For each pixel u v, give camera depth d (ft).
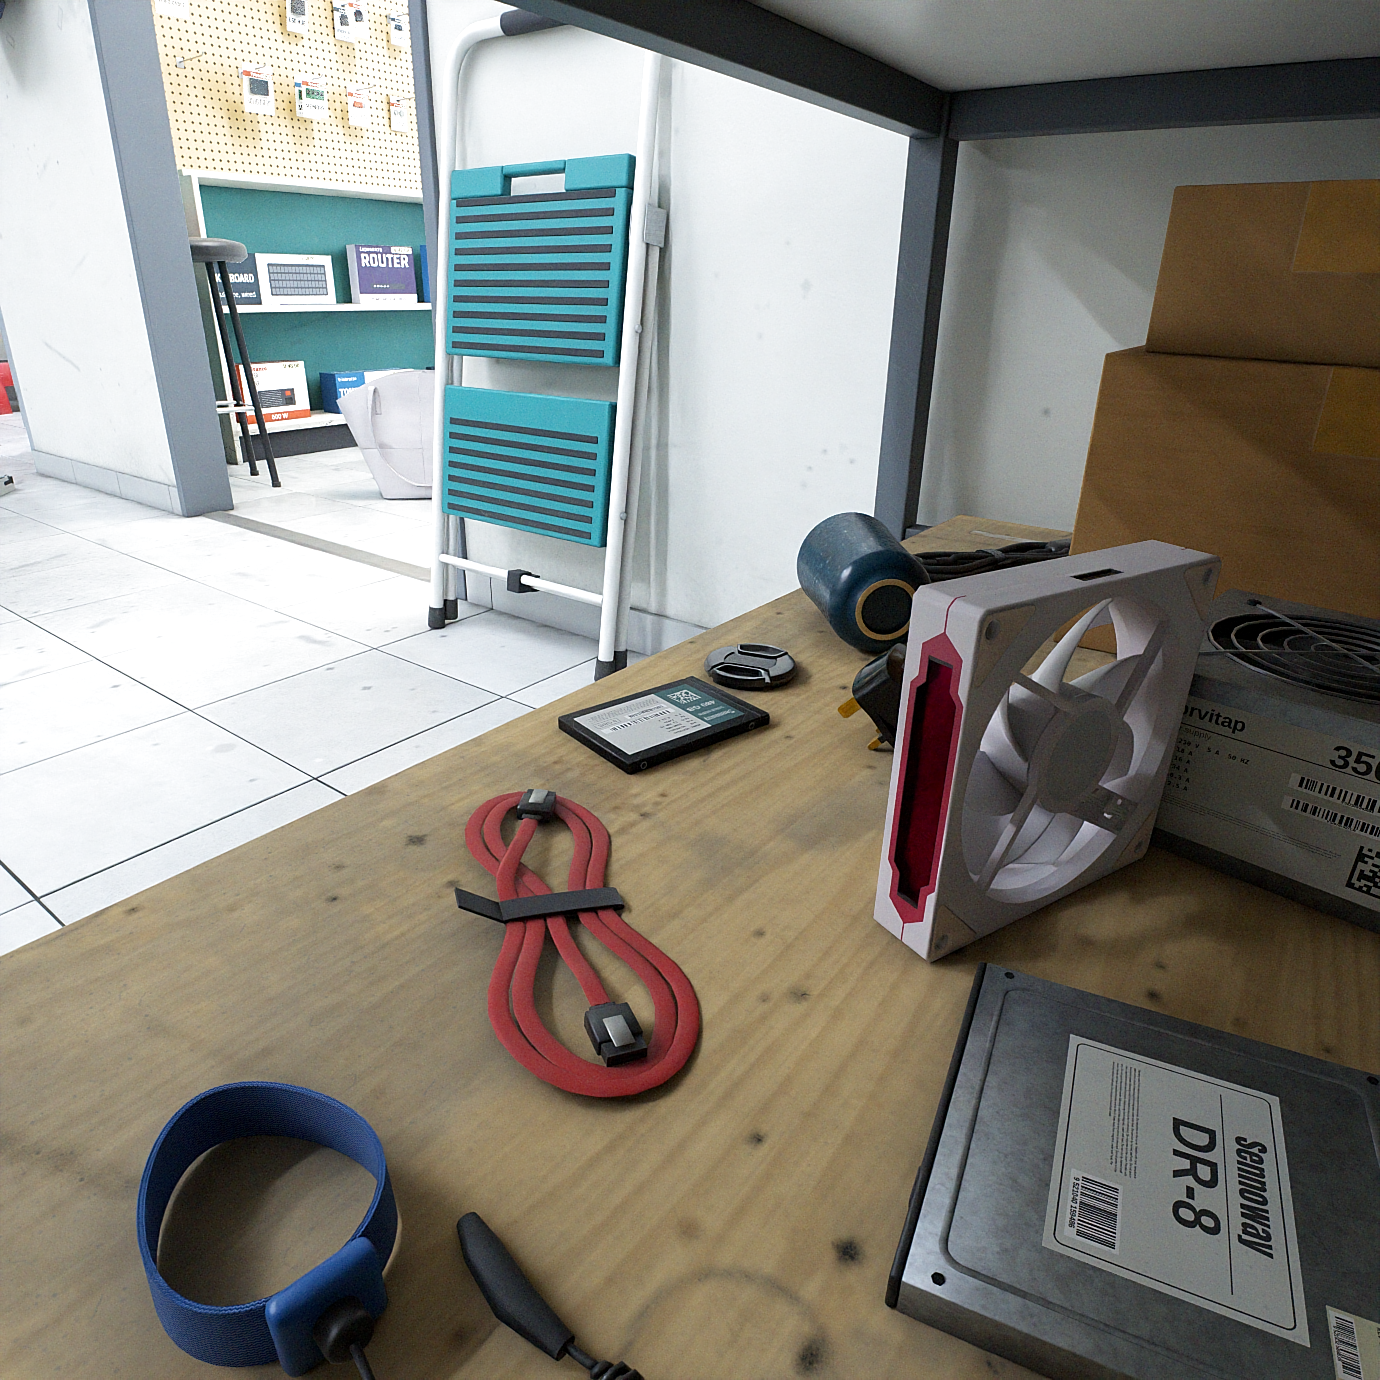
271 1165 0.837
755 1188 0.826
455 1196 0.813
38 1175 0.817
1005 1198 0.773
